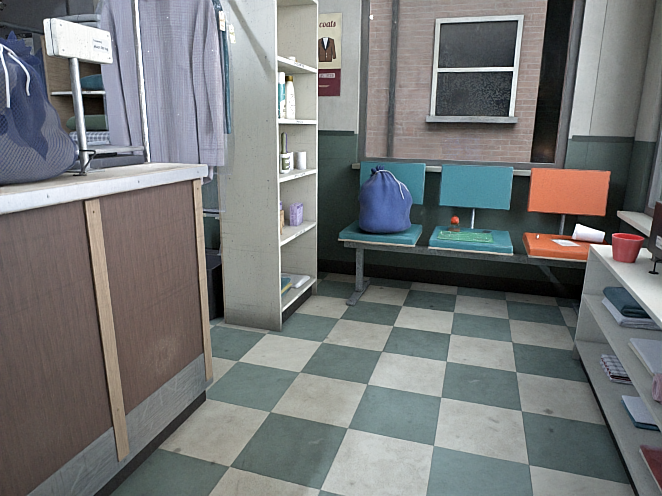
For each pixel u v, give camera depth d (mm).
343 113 3073
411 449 1537
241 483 1379
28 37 3683
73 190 1034
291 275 2897
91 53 1243
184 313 1548
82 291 1125
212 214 3010
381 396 1840
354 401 1804
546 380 1967
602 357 1891
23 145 1006
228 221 2336
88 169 1271
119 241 1231
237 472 1423
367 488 1368
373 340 2321
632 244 1710
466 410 1754
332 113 3095
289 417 1699
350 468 1448
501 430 1638
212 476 1405
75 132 3196
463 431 1631
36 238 991
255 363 2081
